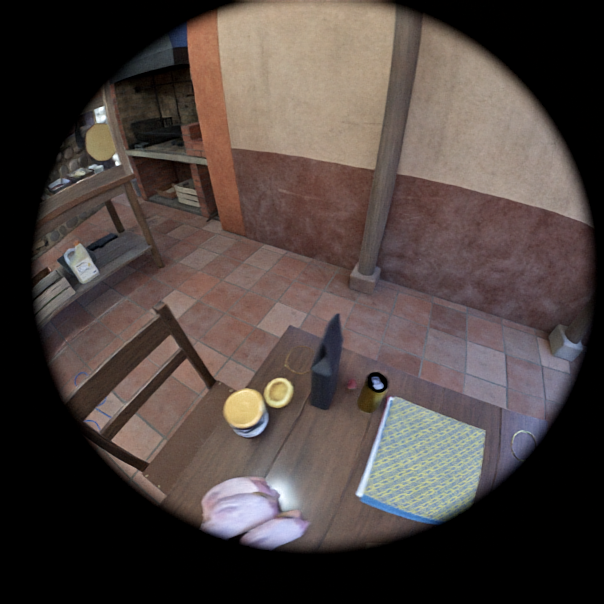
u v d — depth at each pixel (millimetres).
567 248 1326
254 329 1719
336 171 1762
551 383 1373
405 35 975
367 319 1809
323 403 594
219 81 1713
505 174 1296
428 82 1210
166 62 1876
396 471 508
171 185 3508
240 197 2326
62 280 1456
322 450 548
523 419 580
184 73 2547
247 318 1792
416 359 1559
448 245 1708
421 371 1494
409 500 459
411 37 975
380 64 1255
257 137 1873
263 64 1515
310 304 1912
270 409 621
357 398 648
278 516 388
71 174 1659
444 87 1190
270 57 1469
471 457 519
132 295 1935
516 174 1267
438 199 1561
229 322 1760
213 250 2441
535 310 1658
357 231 1977
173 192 3227
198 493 462
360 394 604
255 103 1711
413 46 1005
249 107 1749
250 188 2207
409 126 1389
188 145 2403
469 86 1131
